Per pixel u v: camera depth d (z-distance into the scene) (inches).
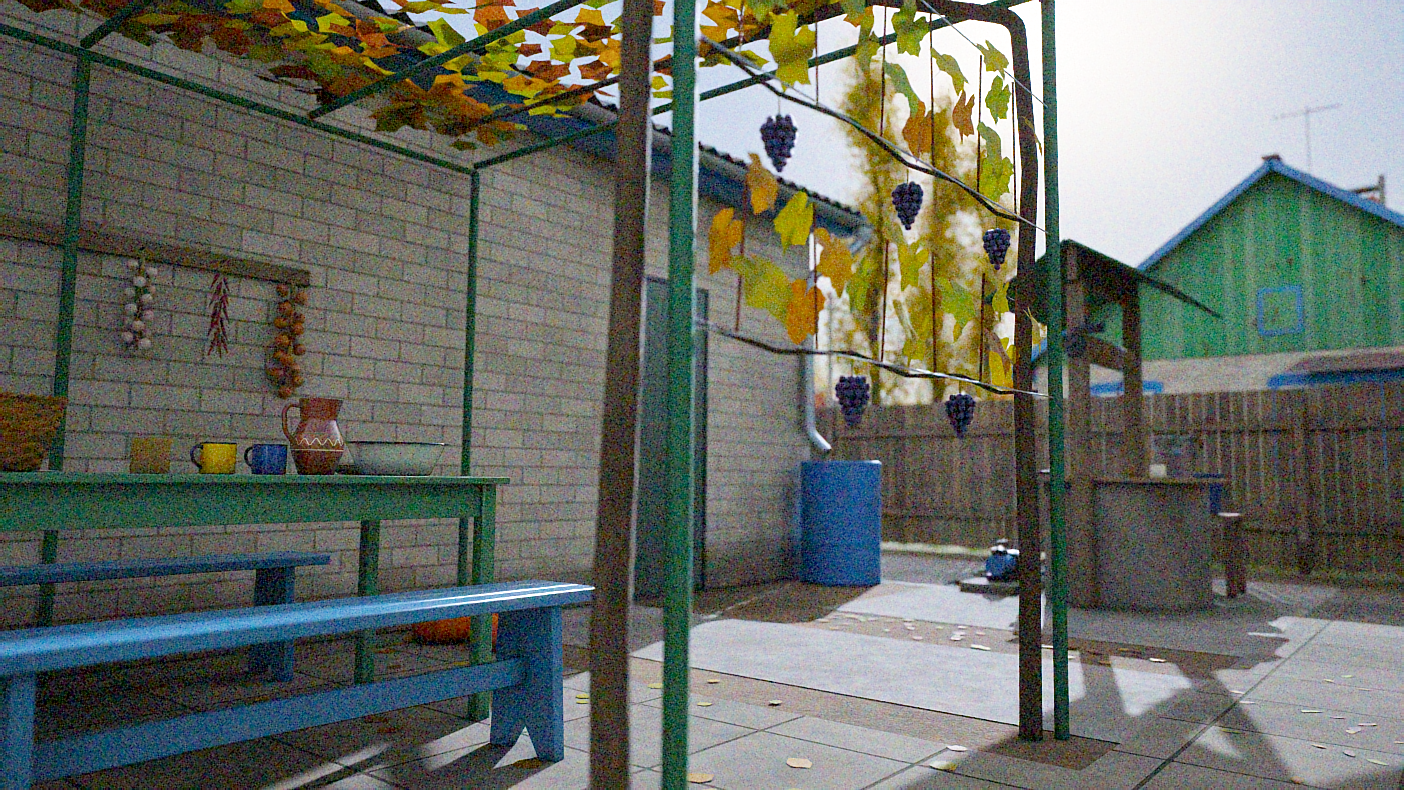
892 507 410.00
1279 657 163.46
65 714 115.50
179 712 117.15
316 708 84.55
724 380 258.13
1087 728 115.16
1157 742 109.40
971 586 251.88
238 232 158.57
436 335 187.69
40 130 137.27
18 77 135.48
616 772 57.00
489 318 197.90
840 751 104.19
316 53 144.65
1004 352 98.29
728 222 69.34
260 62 162.76
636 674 143.56
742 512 261.69
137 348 143.23
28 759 64.36
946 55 93.29
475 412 194.10
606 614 57.31
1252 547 323.84
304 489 100.37
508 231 202.82
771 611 212.00
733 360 261.62
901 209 88.83
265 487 97.19
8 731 63.76
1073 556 223.73
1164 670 151.77
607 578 57.80
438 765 97.38
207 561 128.19
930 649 166.76
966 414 93.92
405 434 181.32
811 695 131.30
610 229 226.74
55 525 82.84
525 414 204.17
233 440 156.42
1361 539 304.86
